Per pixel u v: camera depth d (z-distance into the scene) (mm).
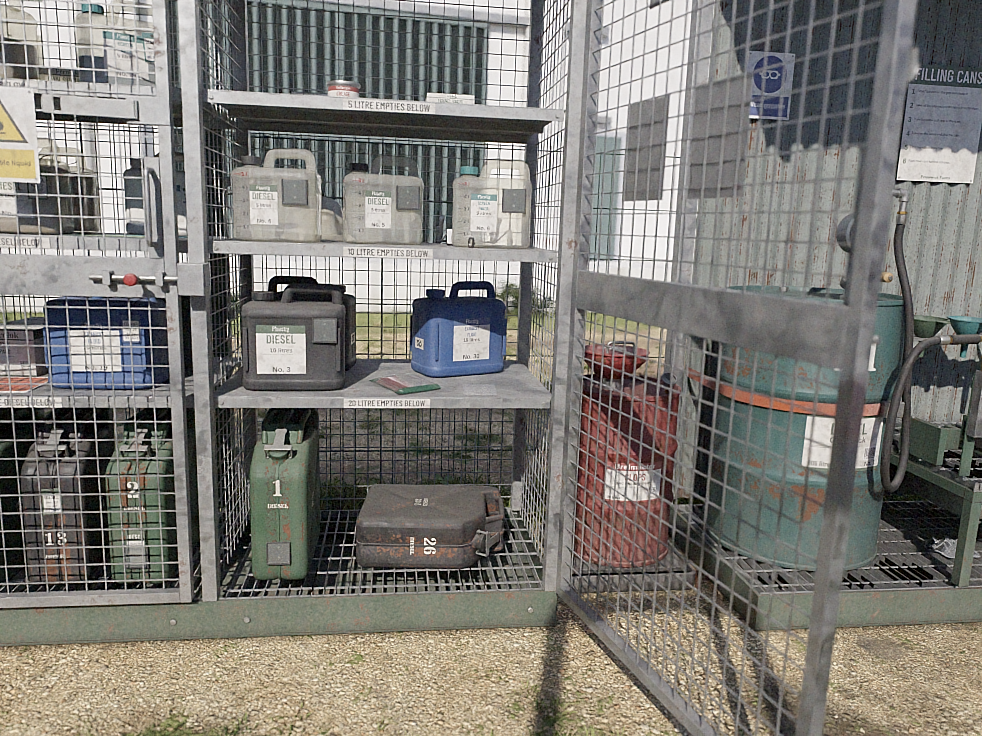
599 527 2493
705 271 2813
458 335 2374
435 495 2512
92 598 2011
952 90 2789
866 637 2241
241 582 2427
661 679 1683
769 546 2441
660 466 2472
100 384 1927
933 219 2891
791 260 2844
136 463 2109
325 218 2301
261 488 2143
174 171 1853
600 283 1864
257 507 2152
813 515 2375
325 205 2310
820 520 2375
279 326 2073
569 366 2038
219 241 1956
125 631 2074
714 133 1455
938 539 2650
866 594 2277
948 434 2615
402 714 1818
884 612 2298
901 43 1062
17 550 2194
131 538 2117
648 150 1668
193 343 1952
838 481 1184
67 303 1886
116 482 2089
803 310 1239
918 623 2321
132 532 2113
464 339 2388
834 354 1182
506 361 2717
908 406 2356
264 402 2050
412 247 2022
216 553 2078
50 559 2112
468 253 2044
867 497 2396
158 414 2261
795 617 2261
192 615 2090
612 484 2452
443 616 2188
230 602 2097
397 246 2025
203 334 1951
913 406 3021
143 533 2116
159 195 1840
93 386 1930
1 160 1797
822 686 1251
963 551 2308
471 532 2317
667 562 2548
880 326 2276
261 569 2188
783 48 2695
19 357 2182
